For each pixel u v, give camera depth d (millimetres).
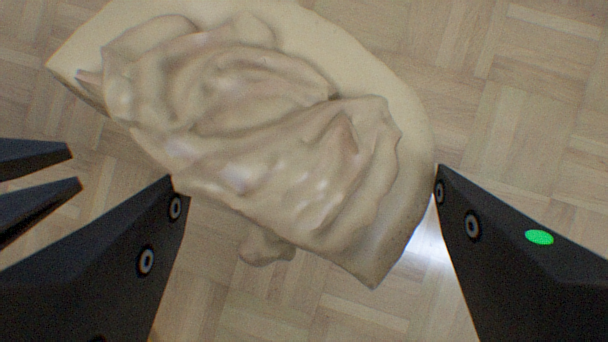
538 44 343
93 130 385
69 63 126
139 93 104
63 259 80
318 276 363
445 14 351
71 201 388
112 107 103
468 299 107
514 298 86
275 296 368
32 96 391
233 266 371
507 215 95
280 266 367
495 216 94
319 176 98
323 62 128
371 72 127
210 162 99
